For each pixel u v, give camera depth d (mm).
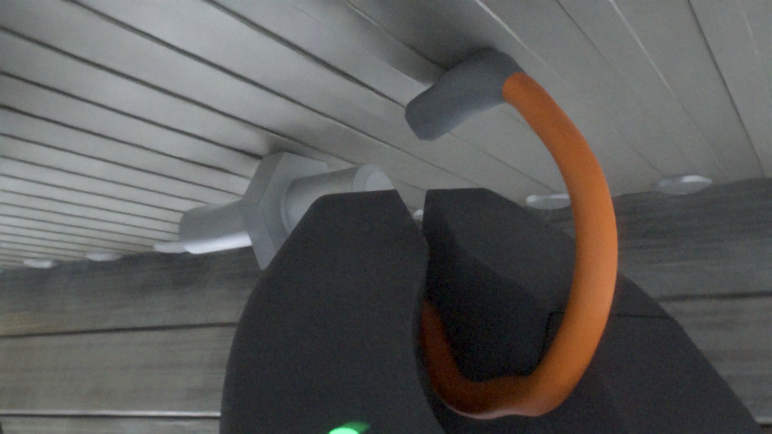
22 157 188
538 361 113
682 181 225
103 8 112
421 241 128
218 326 353
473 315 127
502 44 126
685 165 214
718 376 99
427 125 135
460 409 118
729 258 319
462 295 129
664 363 100
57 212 255
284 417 89
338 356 99
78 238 302
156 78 139
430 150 192
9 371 411
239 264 444
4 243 309
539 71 138
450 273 134
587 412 101
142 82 140
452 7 112
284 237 178
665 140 188
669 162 210
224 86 142
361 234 130
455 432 139
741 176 229
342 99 153
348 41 125
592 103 159
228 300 440
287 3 111
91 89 144
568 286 115
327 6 111
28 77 137
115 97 148
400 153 191
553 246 128
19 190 223
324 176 177
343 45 127
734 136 186
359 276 116
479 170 213
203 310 447
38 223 269
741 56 134
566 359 99
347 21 116
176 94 148
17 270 539
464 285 128
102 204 245
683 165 214
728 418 93
